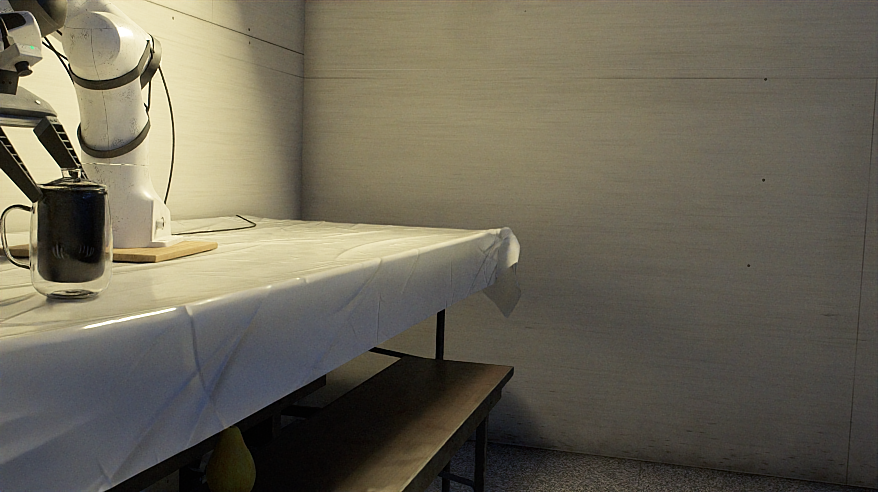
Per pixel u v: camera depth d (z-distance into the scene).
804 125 2.492
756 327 2.570
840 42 2.450
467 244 1.910
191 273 1.210
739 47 2.526
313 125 2.924
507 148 2.742
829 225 2.493
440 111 2.795
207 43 2.321
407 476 1.265
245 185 2.568
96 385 0.705
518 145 2.731
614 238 2.668
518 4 2.699
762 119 2.523
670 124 2.597
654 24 2.589
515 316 2.775
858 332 2.492
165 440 0.798
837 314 2.504
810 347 2.532
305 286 1.093
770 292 2.552
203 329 0.866
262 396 0.993
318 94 2.911
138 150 1.422
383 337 1.410
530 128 2.717
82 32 1.304
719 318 2.598
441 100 2.792
